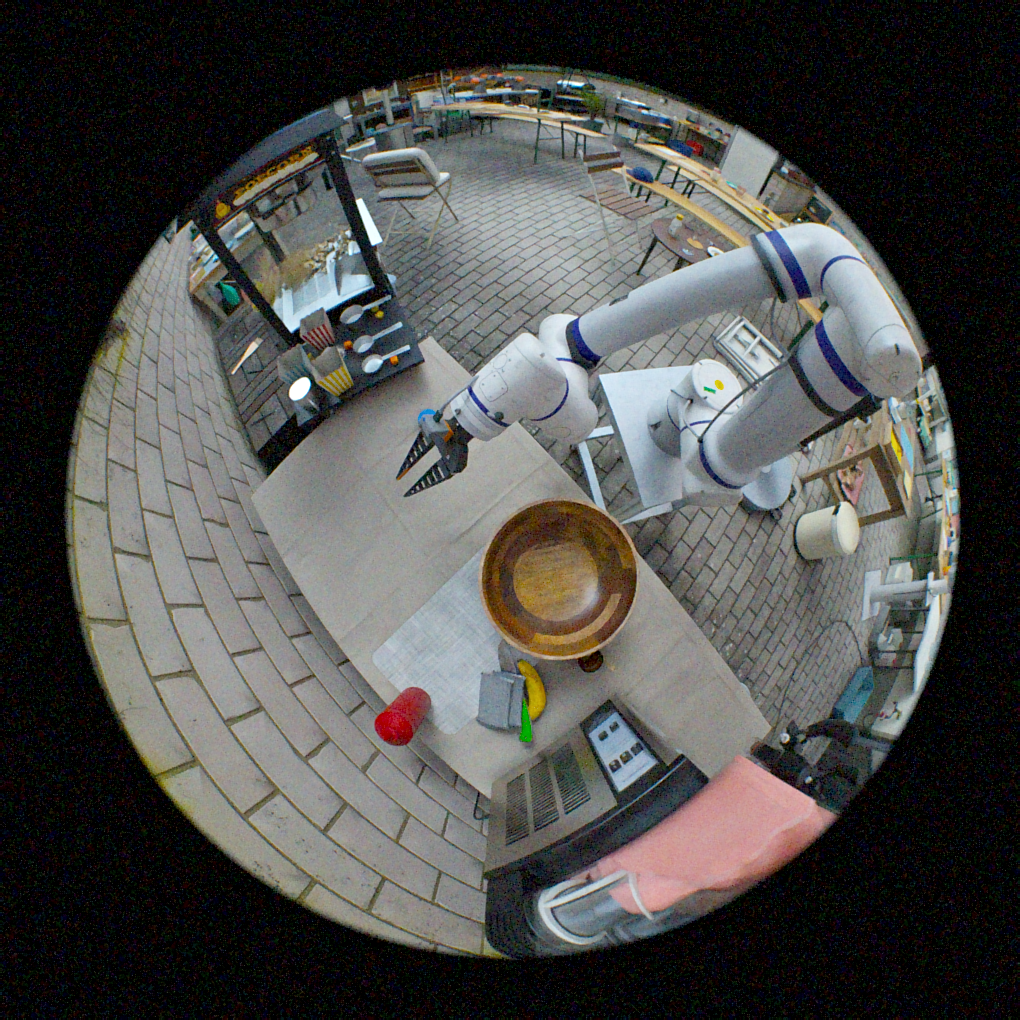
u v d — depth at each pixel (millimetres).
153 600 337
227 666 448
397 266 1862
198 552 566
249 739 362
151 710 186
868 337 159
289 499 823
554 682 752
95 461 243
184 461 667
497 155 2286
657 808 341
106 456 292
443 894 319
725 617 1489
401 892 269
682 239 1321
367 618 774
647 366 1722
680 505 1369
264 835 198
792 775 221
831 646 1428
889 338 126
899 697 803
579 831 346
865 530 1567
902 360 125
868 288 130
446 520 817
